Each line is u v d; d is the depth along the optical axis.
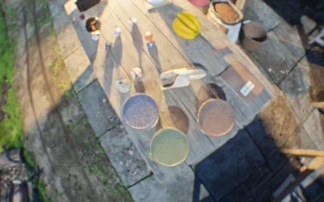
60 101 1.733
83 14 1.028
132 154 1.478
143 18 0.934
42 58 1.988
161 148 0.602
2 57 2.219
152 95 0.789
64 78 1.818
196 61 0.813
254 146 1.359
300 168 0.970
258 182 1.251
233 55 0.799
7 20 2.565
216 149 1.402
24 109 1.787
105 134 1.559
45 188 1.455
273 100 1.448
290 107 1.398
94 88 1.715
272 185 1.022
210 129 0.600
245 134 1.404
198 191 1.315
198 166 1.380
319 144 1.231
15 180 1.499
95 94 1.693
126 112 0.657
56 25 2.143
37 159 1.568
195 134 0.716
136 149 1.485
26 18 2.452
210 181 1.327
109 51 0.893
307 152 0.880
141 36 0.896
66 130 1.629
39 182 1.438
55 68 1.840
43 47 2.044
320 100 1.350
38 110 1.747
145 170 1.424
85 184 1.441
